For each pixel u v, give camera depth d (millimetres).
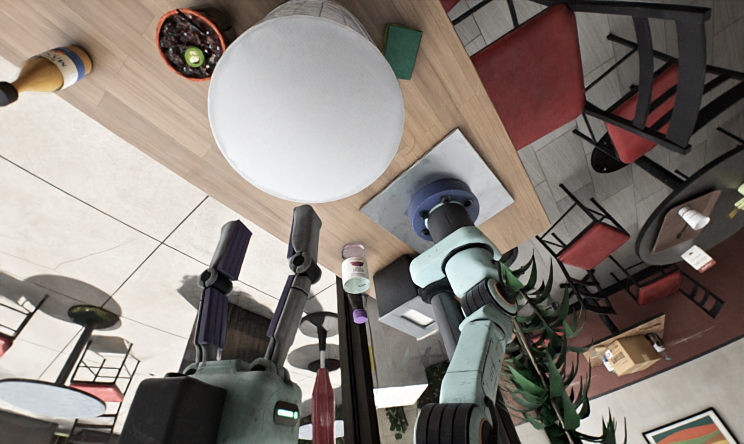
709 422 2283
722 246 2880
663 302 2981
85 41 420
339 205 708
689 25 511
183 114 519
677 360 2664
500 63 811
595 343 2550
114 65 449
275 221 714
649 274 2949
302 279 142
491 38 1454
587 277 3108
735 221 1559
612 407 2794
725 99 953
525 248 2658
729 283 2693
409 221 760
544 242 2238
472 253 553
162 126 527
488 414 302
